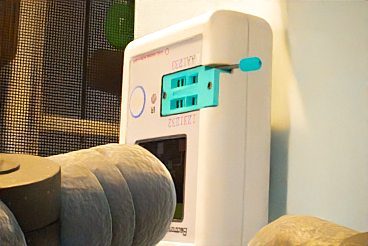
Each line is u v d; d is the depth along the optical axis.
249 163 0.238
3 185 0.095
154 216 0.118
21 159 0.110
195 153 0.240
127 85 0.285
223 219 0.231
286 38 0.259
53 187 0.101
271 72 0.249
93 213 0.108
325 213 0.233
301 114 0.248
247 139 0.239
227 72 0.239
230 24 0.239
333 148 0.233
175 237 0.245
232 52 0.239
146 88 0.273
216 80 0.236
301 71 0.250
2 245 0.089
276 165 0.256
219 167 0.233
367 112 0.222
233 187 0.234
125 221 0.113
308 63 0.247
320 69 0.242
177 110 0.253
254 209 0.238
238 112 0.238
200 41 0.245
